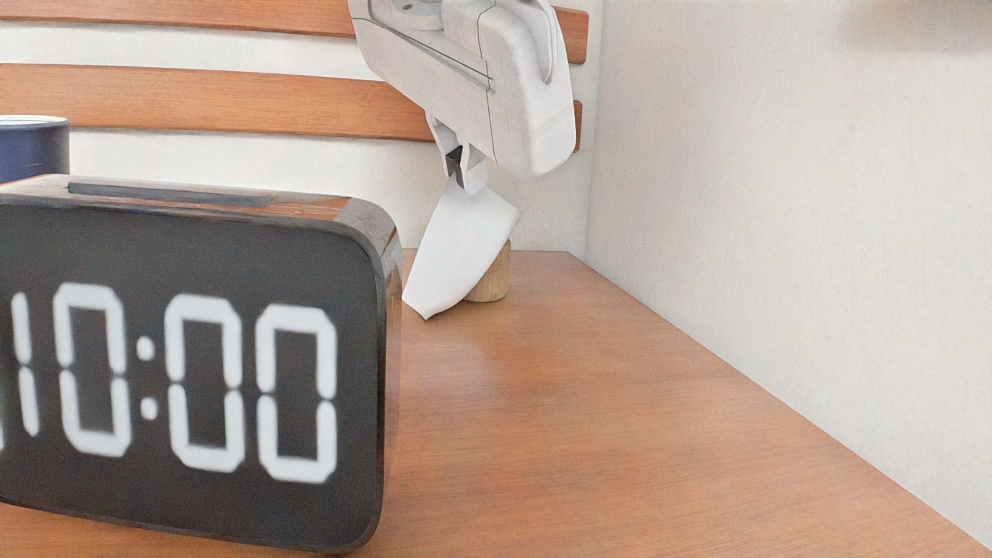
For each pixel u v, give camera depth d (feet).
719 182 1.503
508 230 1.510
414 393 1.078
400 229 2.014
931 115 0.946
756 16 1.363
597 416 1.066
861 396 1.088
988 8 0.840
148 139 1.722
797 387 1.247
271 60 1.797
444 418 1.008
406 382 1.114
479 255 1.479
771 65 1.320
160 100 1.684
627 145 1.940
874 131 1.060
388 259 0.652
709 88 1.537
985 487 0.846
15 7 1.507
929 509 0.856
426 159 2.000
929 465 0.944
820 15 1.178
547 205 2.161
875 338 1.060
